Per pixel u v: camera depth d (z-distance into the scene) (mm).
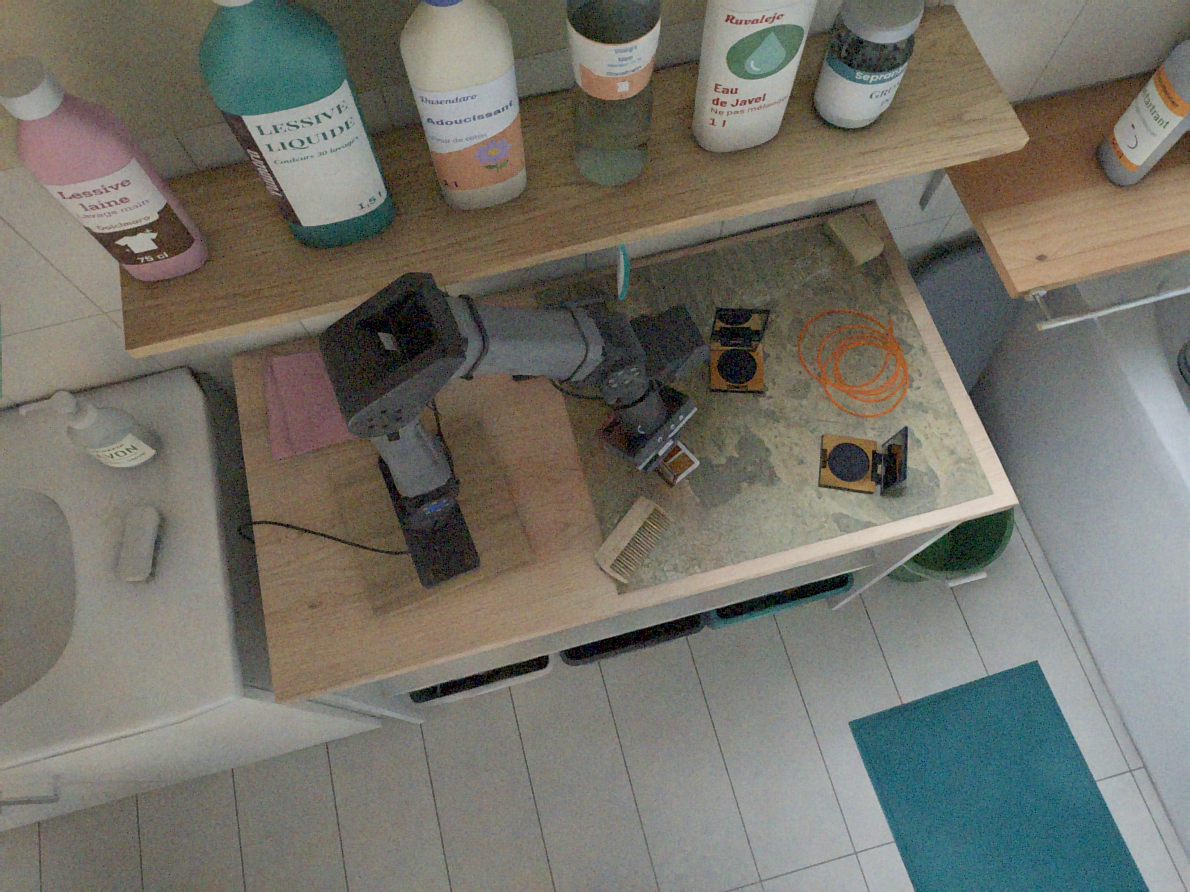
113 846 1732
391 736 1799
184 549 1077
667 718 1801
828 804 1734
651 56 707
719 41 725
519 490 1097
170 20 708
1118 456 1542
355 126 699
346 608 1046
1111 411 1531
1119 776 1743
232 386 1262
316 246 816
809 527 1070
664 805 1740
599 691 1823
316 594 1053
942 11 915
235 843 1730
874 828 1717
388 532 1066
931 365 1147
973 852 1689
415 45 654
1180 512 1428
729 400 1135
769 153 852
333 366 706
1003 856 1685
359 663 1022
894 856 1698
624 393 887
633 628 1497
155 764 1366
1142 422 1446
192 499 1101
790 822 1724
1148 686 1619
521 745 1787
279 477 1110
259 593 1192
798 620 1869
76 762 1156
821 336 1166
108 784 1437
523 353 746
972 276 1454
